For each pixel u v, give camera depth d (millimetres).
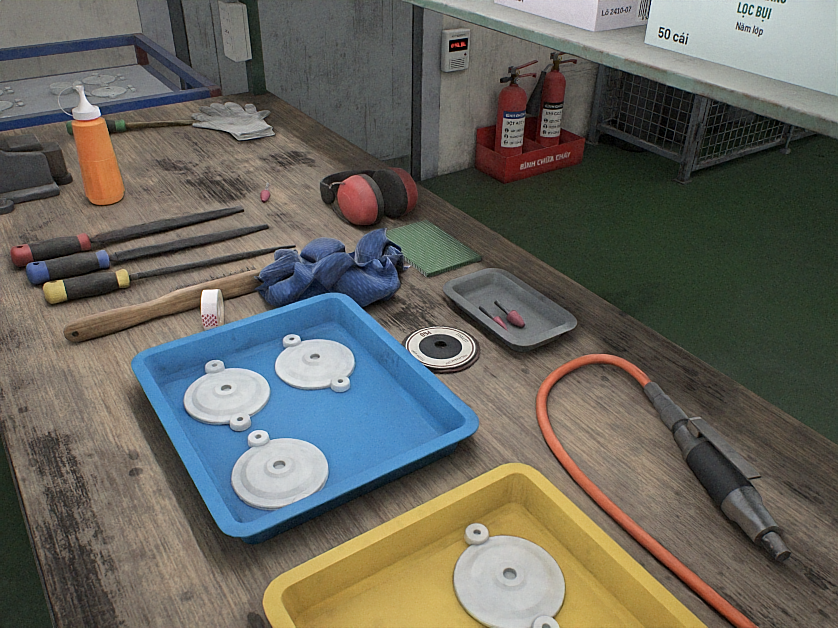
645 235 3048
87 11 2393
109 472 747
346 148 1512
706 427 745
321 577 608
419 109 3295
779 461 774
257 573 649
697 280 2746
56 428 801
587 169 3635
